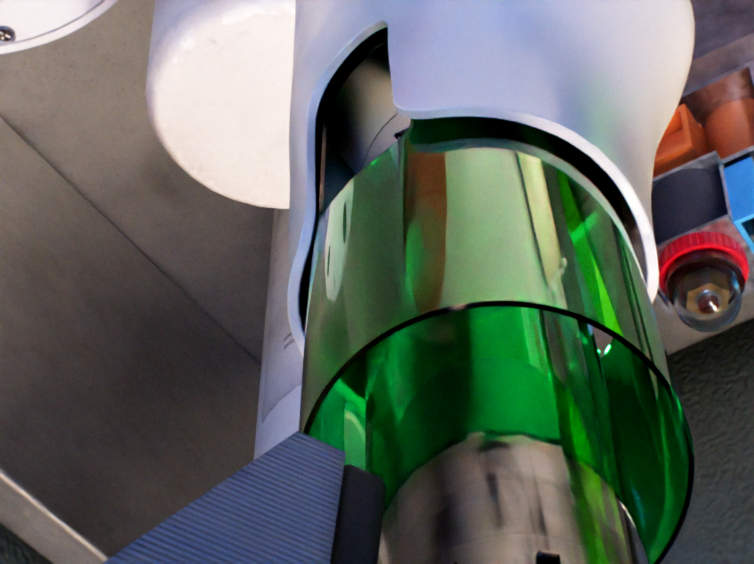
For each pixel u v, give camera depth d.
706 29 0.488
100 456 0.535
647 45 0.118
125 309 0.579
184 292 0.616
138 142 0.572
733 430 0.615
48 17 0.380
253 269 0.609
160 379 0.580
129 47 0.548
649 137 0.116
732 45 0.479
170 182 0.583
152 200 0.588
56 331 0.542
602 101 0.111
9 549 0.518
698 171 0.463
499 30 0.112
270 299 0.538
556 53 0.111
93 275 0.572
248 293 0.616
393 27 0.116
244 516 0.066
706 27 0.488
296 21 0.147
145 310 0.589
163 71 0.340
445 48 0.110
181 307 0.609
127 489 0.540
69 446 0.524
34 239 0.552
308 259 0.119
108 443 0.541
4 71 0.554
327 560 0.066
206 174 0.356
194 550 0.063
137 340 0.578
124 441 0.549
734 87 0.487
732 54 0.481
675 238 0.450
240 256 0.605
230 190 0.359
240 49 0.336
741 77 0.484
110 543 0.522
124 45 0.547
